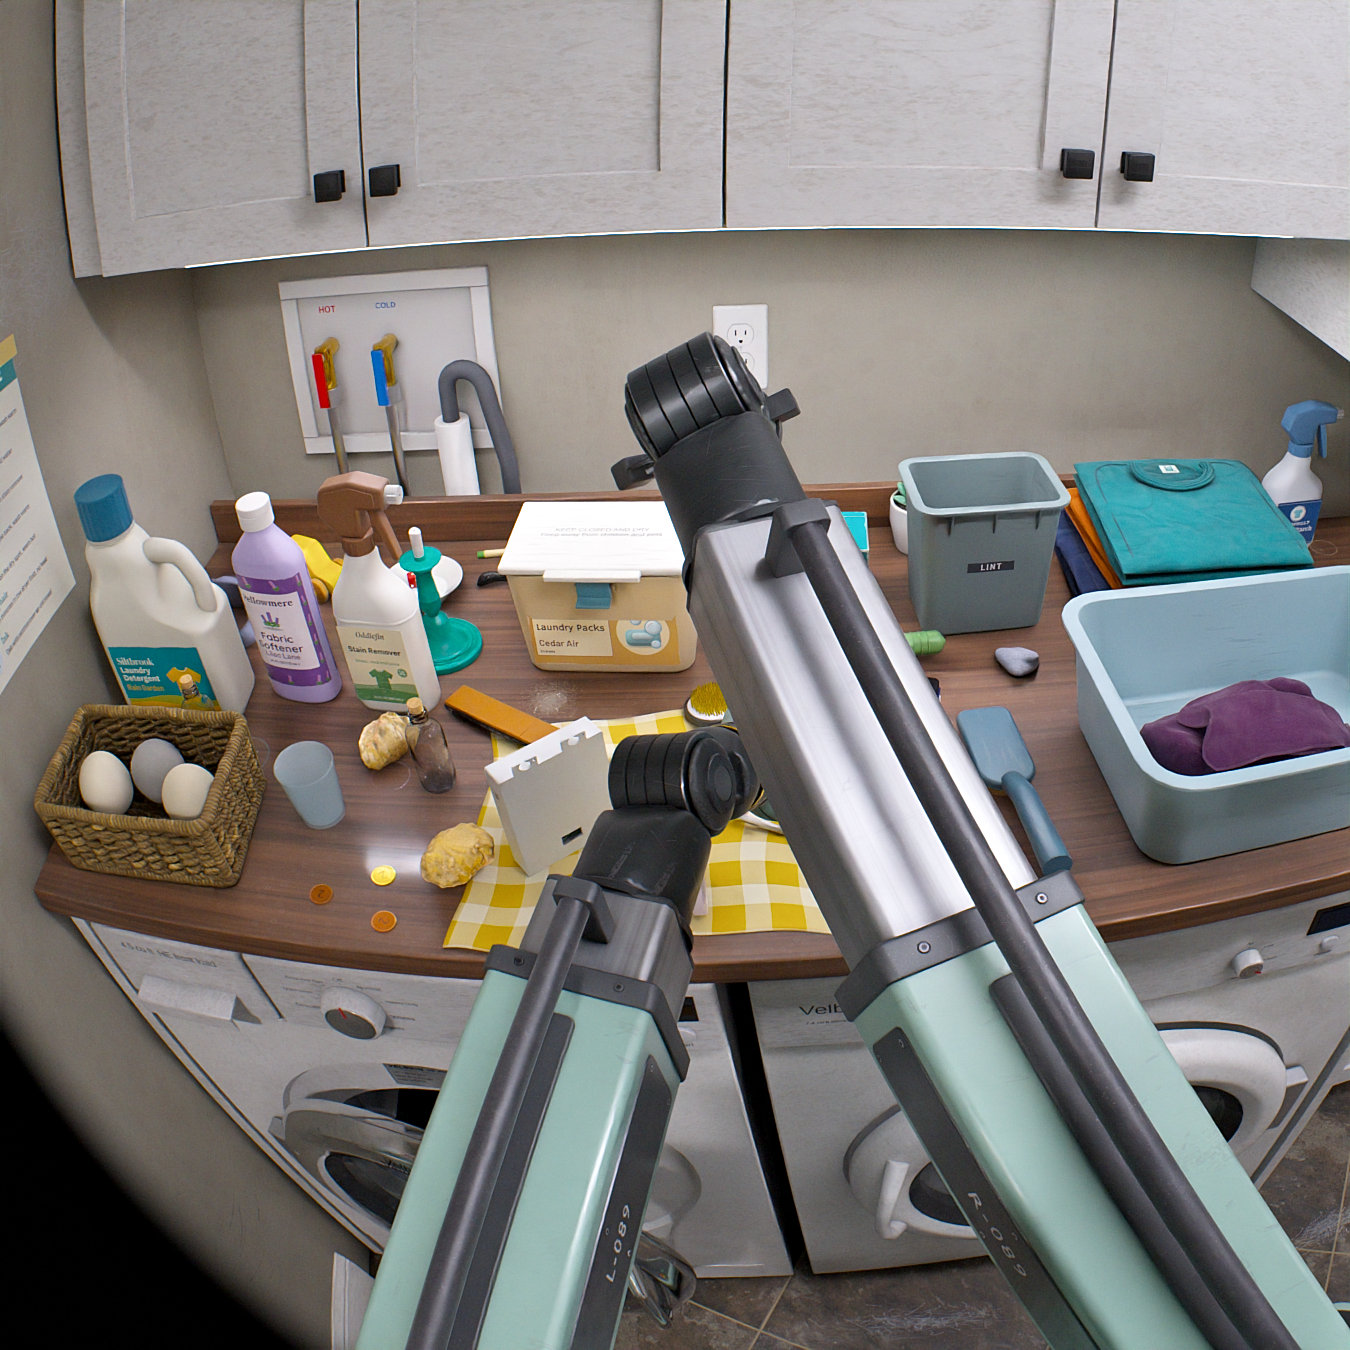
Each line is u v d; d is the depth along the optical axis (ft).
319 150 2.660
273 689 3.083
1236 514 4.115
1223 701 3.219
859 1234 3.650
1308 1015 3.400
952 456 3.970
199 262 2.676
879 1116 3.150
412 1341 0.677
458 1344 0.742
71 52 2.262
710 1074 2.807
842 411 4.618
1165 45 3.136
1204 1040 3.147
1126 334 4.758
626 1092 1.179
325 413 4.033
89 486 2.520
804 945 2.529
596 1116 1.126
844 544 1.552
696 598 1.569
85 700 2.544
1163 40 3.127
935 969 1.130
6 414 2.185
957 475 3.979
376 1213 2.736
